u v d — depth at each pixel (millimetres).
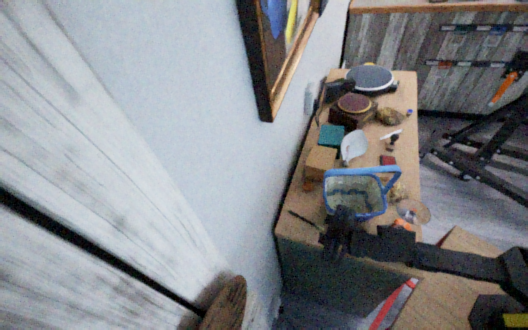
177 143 295
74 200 149
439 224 1668
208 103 342
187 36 281
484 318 726
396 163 948
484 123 1643
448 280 802
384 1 1833
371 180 819
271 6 453
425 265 466
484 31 1730
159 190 214
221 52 351
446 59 1917
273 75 535
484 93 2015
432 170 1948
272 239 919
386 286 876
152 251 221
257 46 404
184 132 304
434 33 1823
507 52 1777
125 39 212
